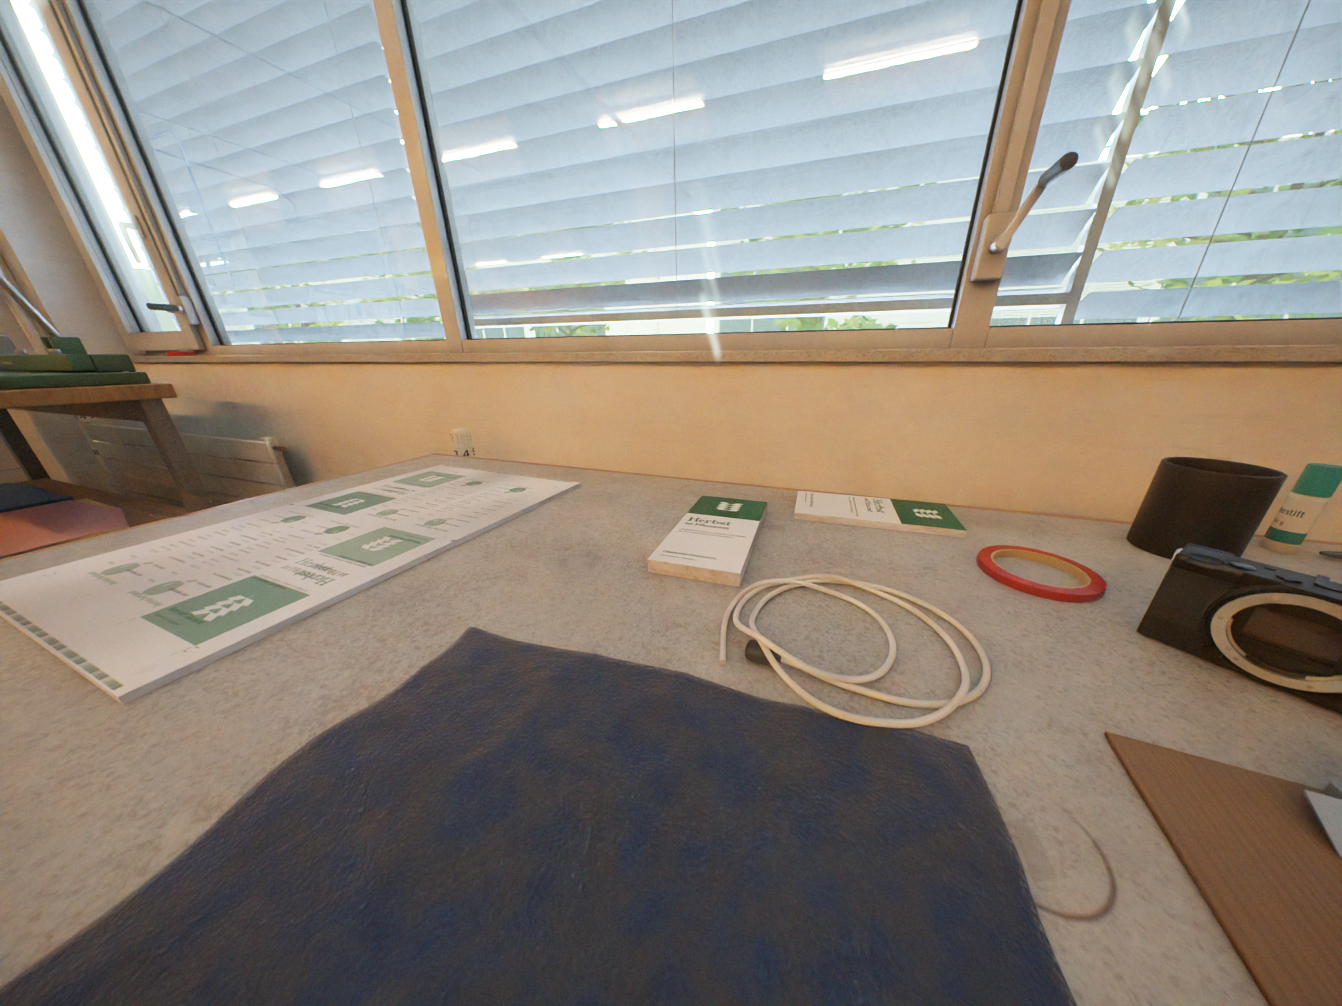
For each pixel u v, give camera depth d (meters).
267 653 0.304
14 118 1.486
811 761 0.219
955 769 0.214
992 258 0.699
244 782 0.212
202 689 0.272
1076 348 0.590
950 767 0.214
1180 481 0.419
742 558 0.411
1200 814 0.192
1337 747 0.227
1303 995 0.138
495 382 0.988
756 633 0.288
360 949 0.150
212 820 0.195
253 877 0.171
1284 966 0.144
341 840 0.185
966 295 0.752
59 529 1.072
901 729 0.237
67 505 1.247
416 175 1.044
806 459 0.796
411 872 0.172
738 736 0.233
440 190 1.067
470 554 0.455
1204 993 0.140
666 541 0.450
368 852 0.179
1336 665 0.248
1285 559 0.433
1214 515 0.403
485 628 0.331
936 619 0.339
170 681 0.278
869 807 0.196
